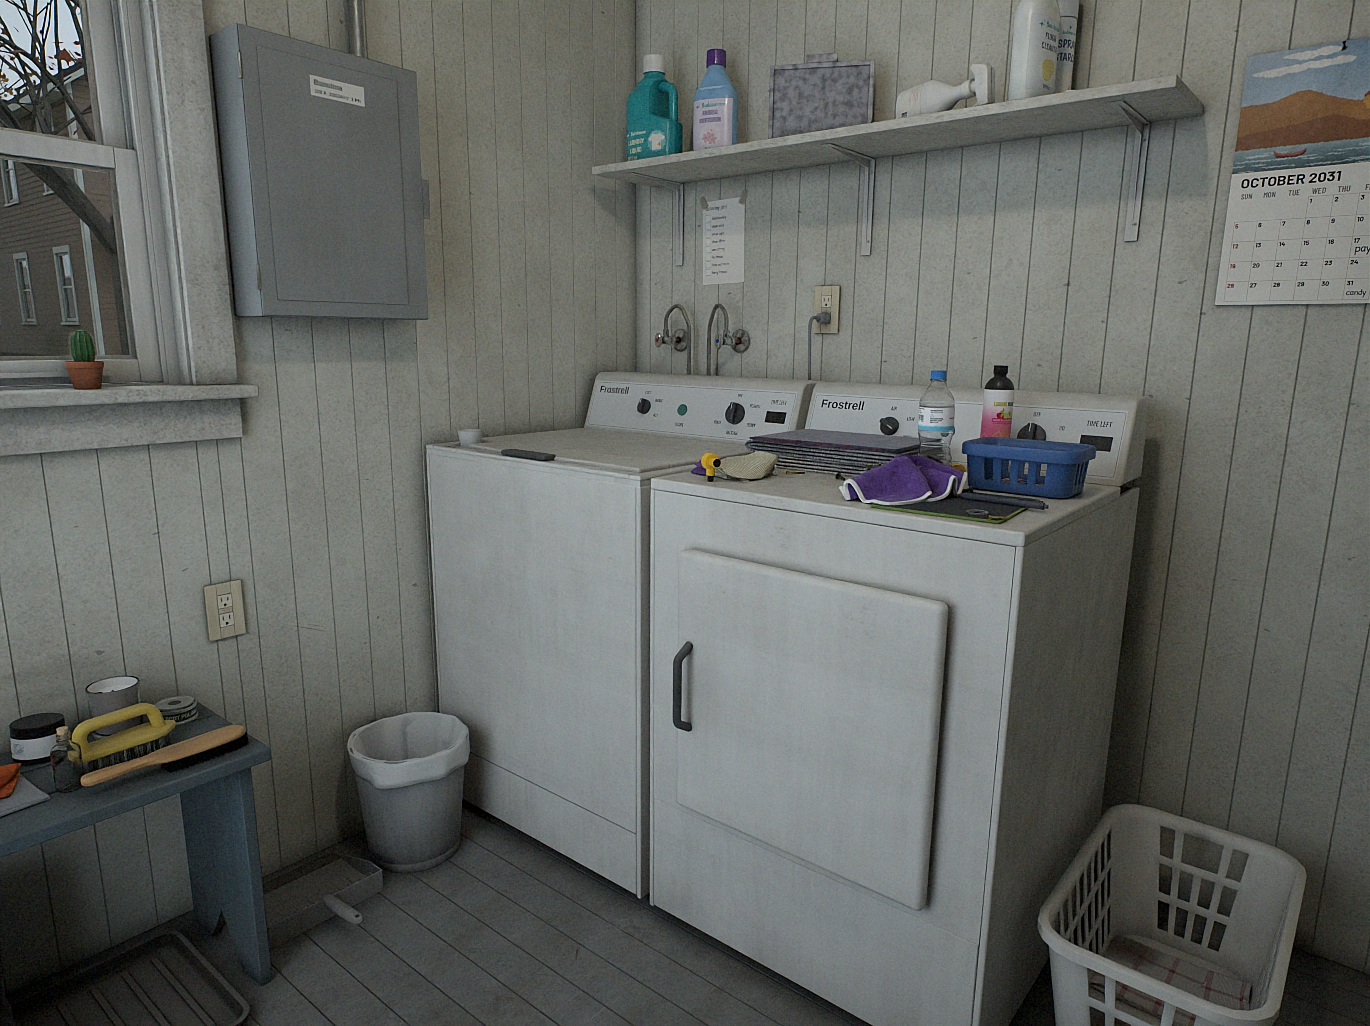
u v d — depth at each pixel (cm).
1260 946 159.4
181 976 160.3
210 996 155.6
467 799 216.1
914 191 197.4
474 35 201.6
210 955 166.3
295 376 180.3
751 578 144.7
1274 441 161.3
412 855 191.3
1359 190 147.6
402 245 181.8
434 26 193.5
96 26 153.0
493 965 164.6
